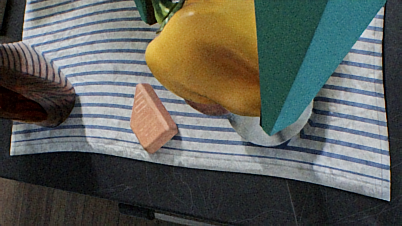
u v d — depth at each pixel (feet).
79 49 1.350
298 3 0.314
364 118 1.011
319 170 1.058
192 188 1.200
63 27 1.378
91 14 1.333
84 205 5.132
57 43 1.387
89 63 1.334
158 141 1.202
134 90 1.268
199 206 1.192
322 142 1.054
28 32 1.440
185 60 0.482
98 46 1.321
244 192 1.141
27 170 1.438
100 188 1.319
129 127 1.273
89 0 1.337
